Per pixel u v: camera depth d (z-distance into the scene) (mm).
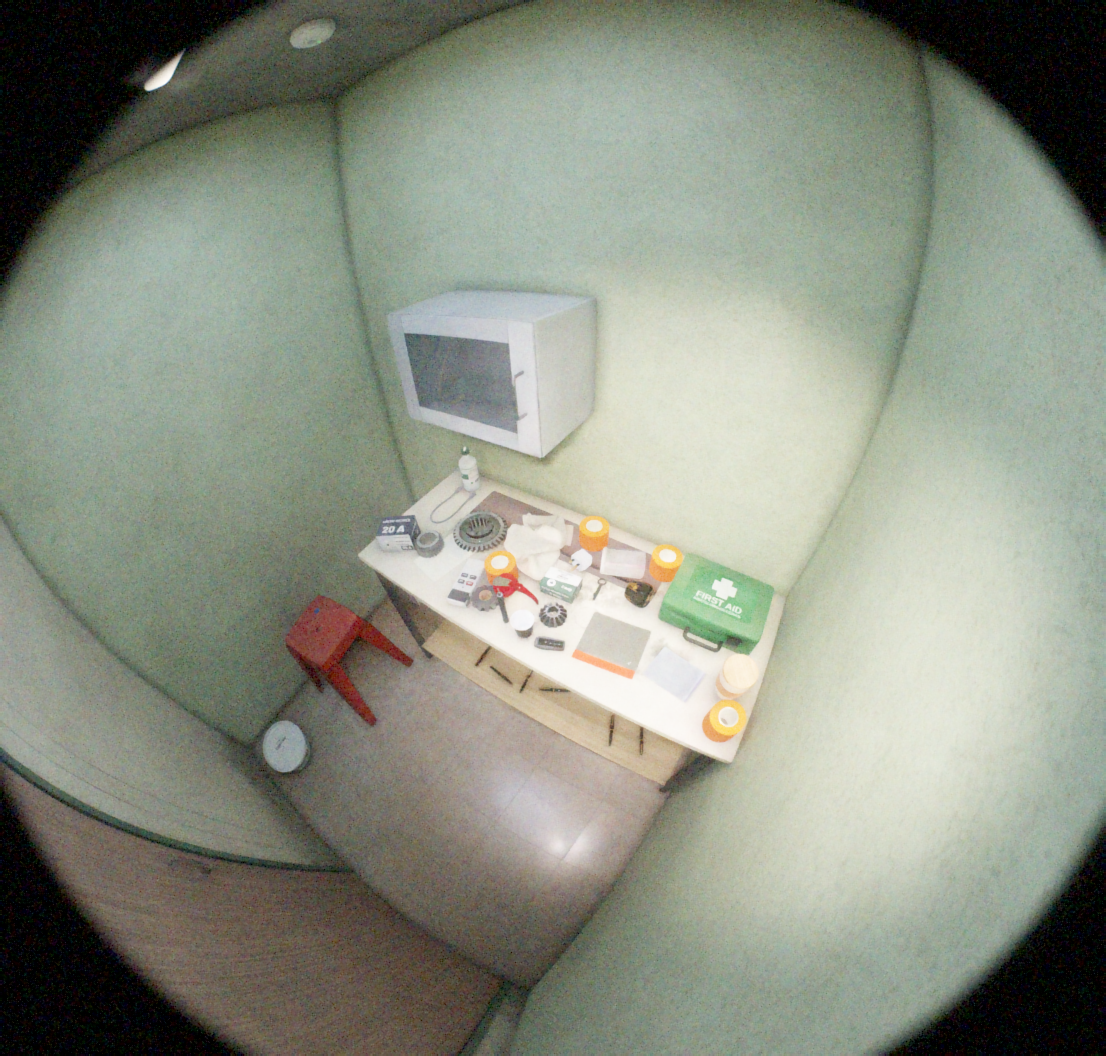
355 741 1468
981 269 185
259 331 933
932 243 316
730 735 769
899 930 77
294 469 1297
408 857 1125
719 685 860
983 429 226
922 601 298
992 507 200
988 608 176
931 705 209
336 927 571
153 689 836
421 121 608
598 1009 304
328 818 1191
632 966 381
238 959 190
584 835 1227
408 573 1196
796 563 999
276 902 487
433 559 1234
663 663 975
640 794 1338
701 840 614
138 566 770
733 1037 87
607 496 1246
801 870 245
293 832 969
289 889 595
